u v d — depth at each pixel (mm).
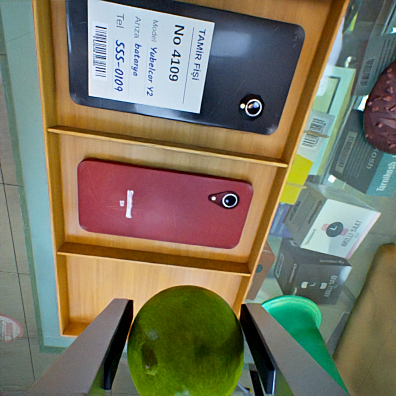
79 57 172
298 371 65
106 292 278
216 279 272
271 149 212
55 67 183
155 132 205
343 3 156
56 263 237
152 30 166
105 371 67
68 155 212
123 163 210
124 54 171
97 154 212
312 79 180
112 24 164
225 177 217
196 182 213
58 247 235
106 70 175
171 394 70
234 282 274
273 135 207
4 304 1574
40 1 157
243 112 188
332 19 166
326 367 228
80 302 283
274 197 217
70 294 278
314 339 252
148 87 180
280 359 69
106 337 74
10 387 1939
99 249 245
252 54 173
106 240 248
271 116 191
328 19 170
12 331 1677
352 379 296
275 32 168
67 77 187
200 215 227
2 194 1257
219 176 217
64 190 225
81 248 242
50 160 197
